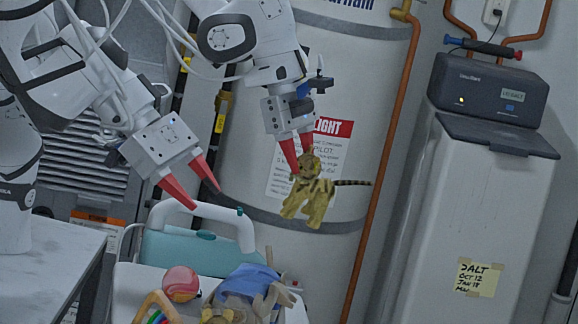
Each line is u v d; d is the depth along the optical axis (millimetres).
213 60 2659
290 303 2538
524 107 4454
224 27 2630
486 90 4425
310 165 2666
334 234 4229
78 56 2169
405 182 4625
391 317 4469
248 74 2629
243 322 2512
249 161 4162
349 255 4324
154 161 2227
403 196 4616
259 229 4181
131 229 3948
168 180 2239
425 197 4346
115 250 3960
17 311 2537
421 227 4326
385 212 4769
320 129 4097
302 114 2668
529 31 4647
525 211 4282
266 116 2632
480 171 4231
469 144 4204
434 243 4280
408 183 4584
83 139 3869
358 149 4169
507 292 4351
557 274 4900
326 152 4121
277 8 2631
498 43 4647
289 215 2698
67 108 2180
